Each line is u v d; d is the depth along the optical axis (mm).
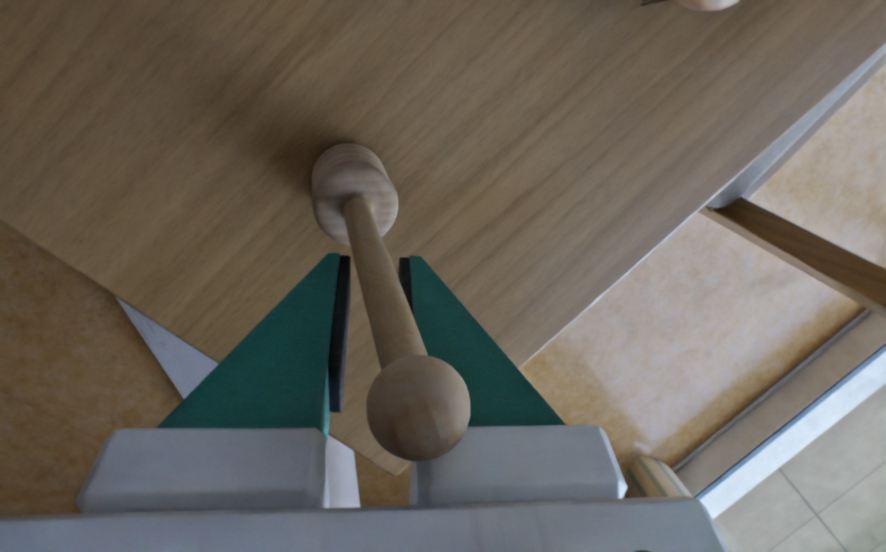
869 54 181
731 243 1150
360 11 141
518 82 158
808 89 181
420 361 65
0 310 865
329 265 109
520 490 70
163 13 131
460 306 102
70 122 136
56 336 903
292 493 66
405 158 159
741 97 176
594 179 177
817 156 1108
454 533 56
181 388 982
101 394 964
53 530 51
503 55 154
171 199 149
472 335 96
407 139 157
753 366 1326
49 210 143
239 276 163
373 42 144
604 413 1273
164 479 65
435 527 56
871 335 1300
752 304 1238
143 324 916
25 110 133
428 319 98
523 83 158
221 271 161
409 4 143
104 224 148
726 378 1321
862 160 1139
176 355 953
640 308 1166
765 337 1293
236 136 146
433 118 156
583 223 182
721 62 170
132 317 907
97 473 65
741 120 180
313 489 67
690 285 1172
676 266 1142
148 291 158
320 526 55
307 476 67
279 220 158
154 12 130
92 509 62
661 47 163
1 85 129
